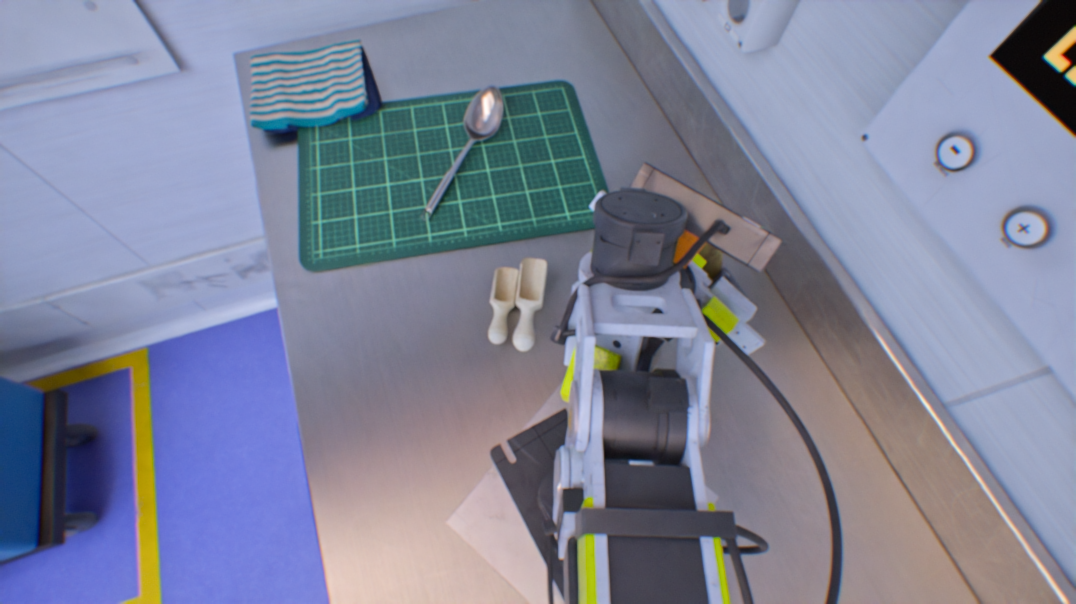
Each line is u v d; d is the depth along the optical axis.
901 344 0.581
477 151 0.797
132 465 1.448
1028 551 0.478
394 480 0.588
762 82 0.661
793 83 0.614
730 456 0.607
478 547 0.545
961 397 0.530
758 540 0.302
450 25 0.928
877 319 0.577
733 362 0.658
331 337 0.662
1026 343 0.455
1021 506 0.505
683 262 0.338
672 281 0.364
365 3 0.973
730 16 0.612
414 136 0.808
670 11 0.800
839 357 0.632
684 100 0.779
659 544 0.276
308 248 0.715
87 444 1.470
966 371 0.517
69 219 1.156
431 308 0.683
